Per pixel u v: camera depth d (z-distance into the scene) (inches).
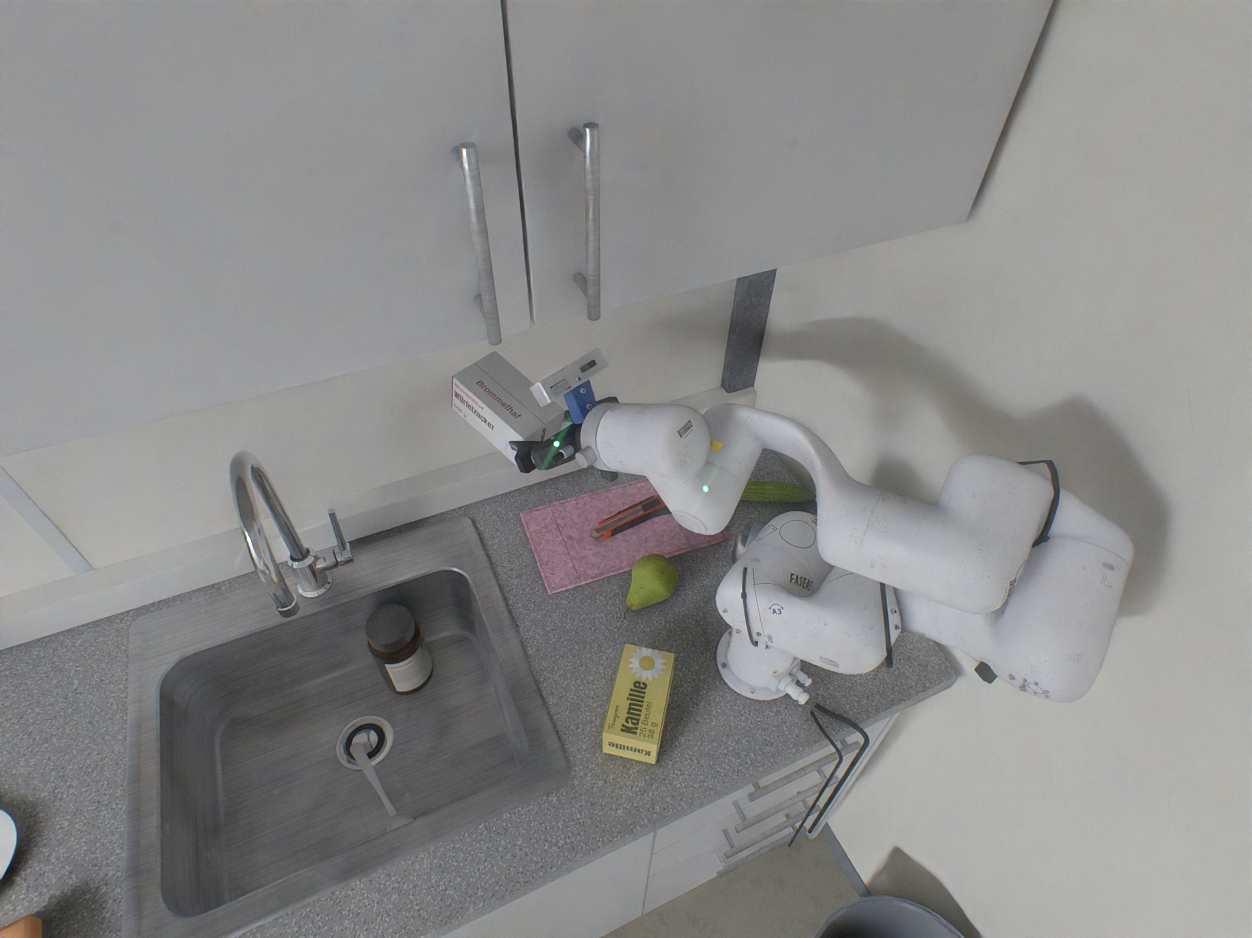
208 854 39.91
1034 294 31.62
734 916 65.00
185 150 18.35
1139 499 29.96
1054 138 28.82
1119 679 33.47
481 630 47.29
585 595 45.87
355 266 22.22
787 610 30.60
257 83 18.02
